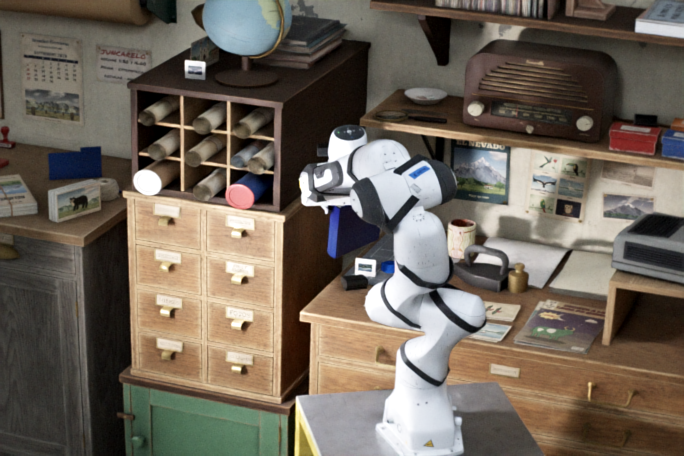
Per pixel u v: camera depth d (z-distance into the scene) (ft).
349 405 13.095
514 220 15.753
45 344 15.783
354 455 12.371
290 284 14.699
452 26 15.192
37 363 15.912
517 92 14.361
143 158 14.630
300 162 14.482
